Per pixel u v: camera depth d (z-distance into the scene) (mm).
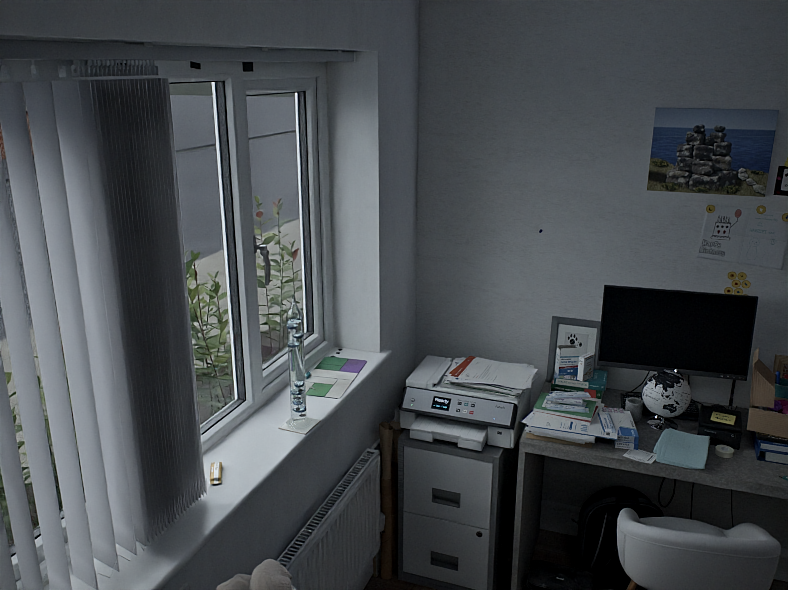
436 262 3151
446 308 3198
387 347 2949
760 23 2474
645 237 2811
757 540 2205
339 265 2819
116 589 1579
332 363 2765
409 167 2962
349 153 2668
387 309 2899
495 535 2778
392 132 2737
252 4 1757
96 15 1294
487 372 2865
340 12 2212
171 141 1634
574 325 2996
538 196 2912
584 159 2807
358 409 2718
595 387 2824
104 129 1429
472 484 2743
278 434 2240
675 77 2613
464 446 2700
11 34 1134
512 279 3051
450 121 2951
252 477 2007
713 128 2601
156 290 1645
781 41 2467
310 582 2265
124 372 1563
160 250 1640
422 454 2784
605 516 2816
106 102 1424
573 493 3238
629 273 2872
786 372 2748
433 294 3200
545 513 3300
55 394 1442
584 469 3186
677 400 2579
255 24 1779
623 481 3137
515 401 2713
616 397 2927
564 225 2908
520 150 2884
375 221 2710
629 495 2811
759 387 2454
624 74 2670
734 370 2691
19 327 1326
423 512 2860
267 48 1987
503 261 3042
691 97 2614
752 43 2499
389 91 2663
